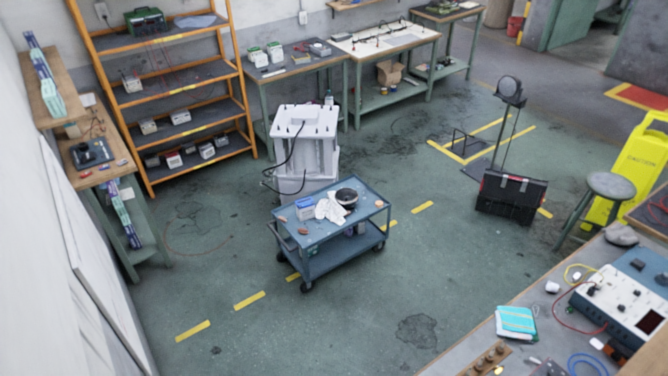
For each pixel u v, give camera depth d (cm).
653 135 280.3
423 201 350.3
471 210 340.3
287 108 306.3
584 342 155.4
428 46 516.8
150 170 367.1
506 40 624.1
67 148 258.9
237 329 261.9
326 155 288.0
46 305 92.2
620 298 159.7
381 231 302.1
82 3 292.2
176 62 351.1
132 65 332.5
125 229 283.6
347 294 280.1
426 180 371.8
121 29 311.6
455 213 338.1
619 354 146.4
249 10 363.2
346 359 244.8
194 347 253.2
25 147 154.7
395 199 353.2
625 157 284.8
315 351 249.2
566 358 150.8
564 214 333.9
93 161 244.9
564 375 137.0
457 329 258.0
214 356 248.4
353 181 299.9
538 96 486.9
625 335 151.9
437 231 323.0
